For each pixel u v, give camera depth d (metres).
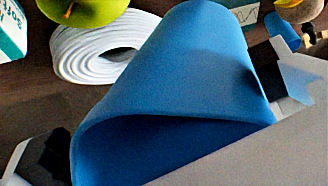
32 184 0.076
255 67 0.086
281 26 0.584
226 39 0.116
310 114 0.054
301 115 0.055
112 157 0.099
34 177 0.075
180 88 0.077
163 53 0.092
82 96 1.775
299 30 0.780
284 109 4.087
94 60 0.403
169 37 0.104
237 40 0.123
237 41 0.122
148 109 0.066
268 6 0.587
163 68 0.084
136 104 0.066
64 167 0.083
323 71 0.074
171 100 0.071
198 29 0.115
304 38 2.517
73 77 0.390
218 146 0.127
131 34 0.372
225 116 0.073
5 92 0.413
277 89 0.092
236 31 0.133
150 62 0.086
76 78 0.395
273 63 0.086
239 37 0.129
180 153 0.120
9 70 0.382
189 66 0.089
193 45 0.102
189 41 0.103
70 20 0.263
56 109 1.750
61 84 0.470
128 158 0.106
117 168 0.100
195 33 0.111
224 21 0.134
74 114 1.911
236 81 0.091
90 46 0.352
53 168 0.078
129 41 0.383
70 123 1.987
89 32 0.341
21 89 0.428
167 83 0.078
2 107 1.459
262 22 0.635
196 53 0.097
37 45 0.373
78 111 1.904
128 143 0.109
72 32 0.342
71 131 2.097
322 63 0.077
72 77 0.388
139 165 0.108
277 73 0.089
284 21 0.594
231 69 0.096
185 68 0.087
